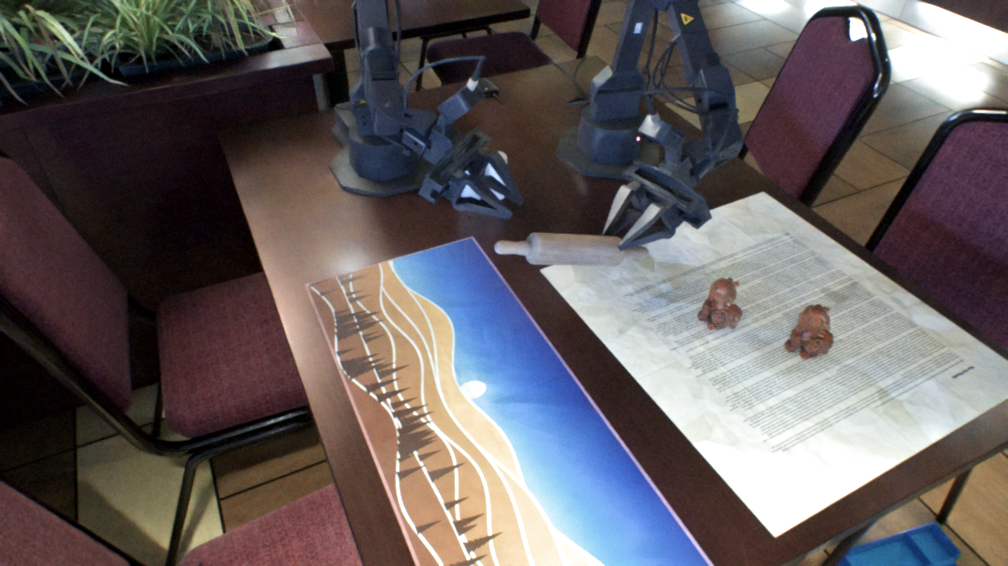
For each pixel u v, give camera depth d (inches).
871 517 31.62
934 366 38.37
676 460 33.62
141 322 67.77
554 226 47.87
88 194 57.96
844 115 58.70
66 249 47.61
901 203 55.28
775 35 149.30
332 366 38.00
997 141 48.33
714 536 30.65
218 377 51.29
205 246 65.77
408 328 40.22
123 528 61.97
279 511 43.59
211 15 55.30
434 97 62.38
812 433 34.88
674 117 59.93
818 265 44.91
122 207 59.92
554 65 67.76
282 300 41.97
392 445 34.10
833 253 45.86
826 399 36.54
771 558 29.91
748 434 34.80
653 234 36.18
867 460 33.70
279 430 51.48
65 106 52.04
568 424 35.15
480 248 45.91
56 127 53.74
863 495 32.26
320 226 47.64
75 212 58.40
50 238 45.91
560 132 57.78
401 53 140.49
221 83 56.04
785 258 45.42
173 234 63.56
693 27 39.47
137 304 58.08
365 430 34.76
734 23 154.31
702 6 162.16
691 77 38.56
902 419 35.59
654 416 35.61
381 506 31.62
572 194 50.86
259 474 66.27
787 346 39.04
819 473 33.12
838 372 37.97
